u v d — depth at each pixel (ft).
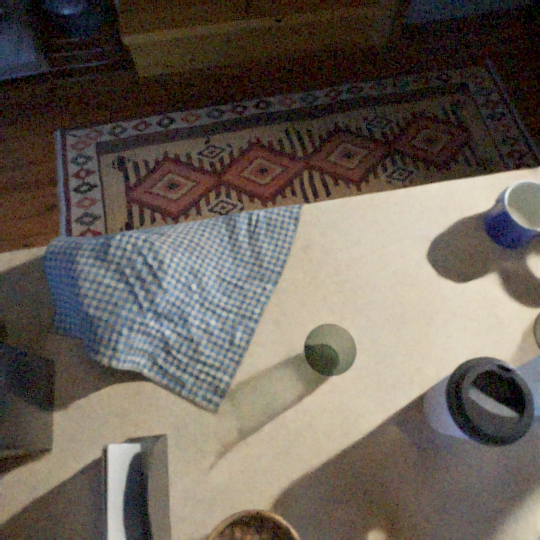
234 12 5.807
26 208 5.521
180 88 6.270
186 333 1.909
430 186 2.268
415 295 2.048
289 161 5.817
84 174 5.698
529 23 6.857
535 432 1.831
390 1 5.975
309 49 6.459
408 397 1.877
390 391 1.885
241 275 2.065
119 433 1.807
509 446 1.809
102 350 1.719
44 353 1.922
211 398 1.858
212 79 6.341
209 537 1.543
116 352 1.724
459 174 5.785
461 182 2.280
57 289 1.922
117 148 5.856
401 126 6.060
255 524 1.604
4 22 5.929
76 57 6.472
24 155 5.816
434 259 2.117
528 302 2.043
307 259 2.107
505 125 6.102
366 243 2.143
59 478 1.740
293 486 1.744
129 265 1.818
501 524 1.704
